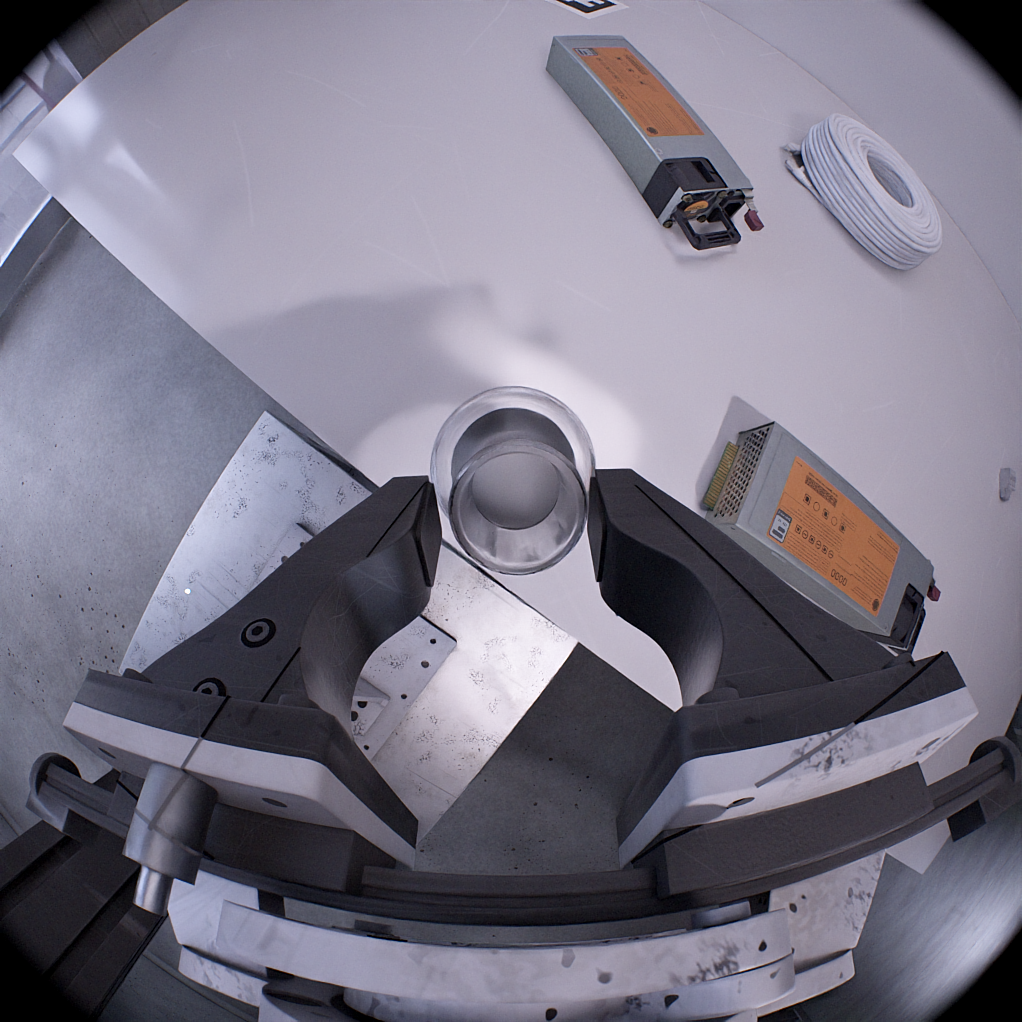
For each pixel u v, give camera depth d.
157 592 0.457
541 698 0.978
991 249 0.316
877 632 0.255
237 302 0.246
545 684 0.505
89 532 0.864
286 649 0.063
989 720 0.317
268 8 0.248
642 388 0.272
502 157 0.268
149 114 0.234
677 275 0.278
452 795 0.489
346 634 0.081
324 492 0.486
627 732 0.997
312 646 0.068
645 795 0.052
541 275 0.267
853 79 0.283
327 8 0.256
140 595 0.880
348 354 0.253
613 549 0.087
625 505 0.090
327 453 0.651
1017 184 0.206
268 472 0.479
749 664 0.056
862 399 0.294
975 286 0.335
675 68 0.292
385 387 0.255
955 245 0.334
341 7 0.257
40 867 0.072
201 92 0.241
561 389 0.266
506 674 0.501
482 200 0.265
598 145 0.276
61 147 0.219
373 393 0.254
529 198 0.268
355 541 0.084
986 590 0.314
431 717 0.490
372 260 0.256
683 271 0.278
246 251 0.247
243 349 0.246
